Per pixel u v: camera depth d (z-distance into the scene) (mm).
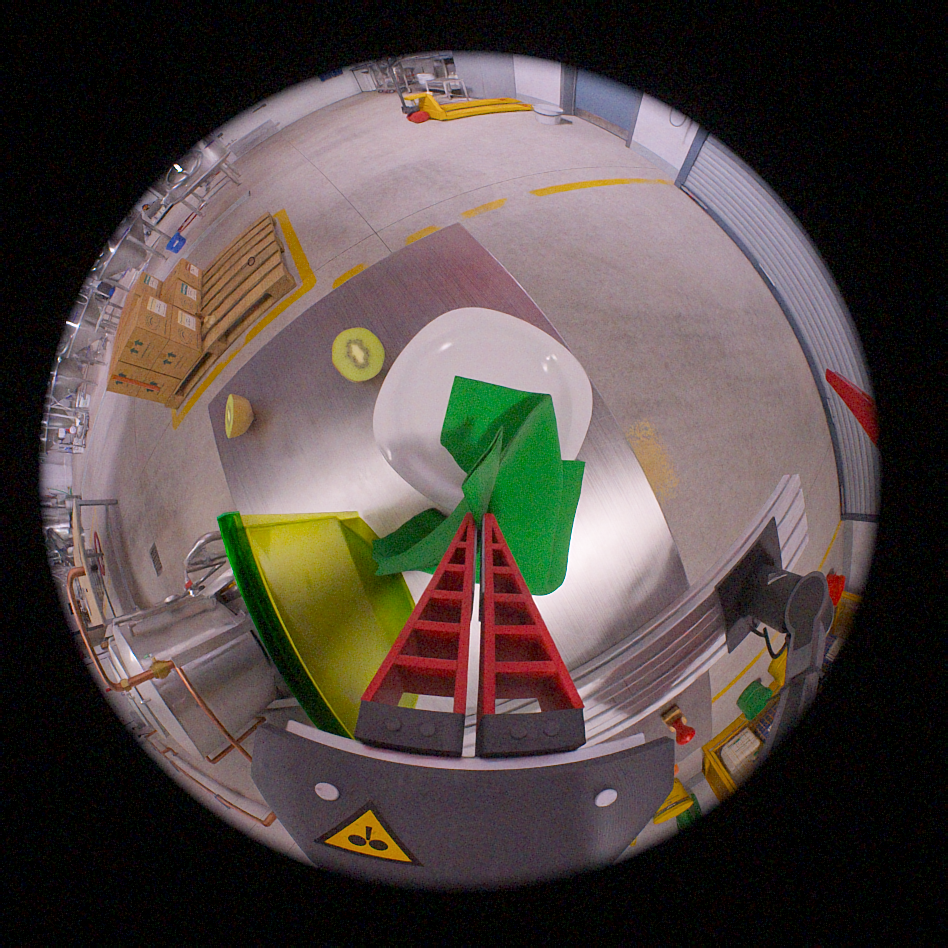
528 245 1208
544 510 274
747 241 873
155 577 1495
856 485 581
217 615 756
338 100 1659
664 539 288
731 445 1076
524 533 280
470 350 310
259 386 348
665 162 946
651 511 291
